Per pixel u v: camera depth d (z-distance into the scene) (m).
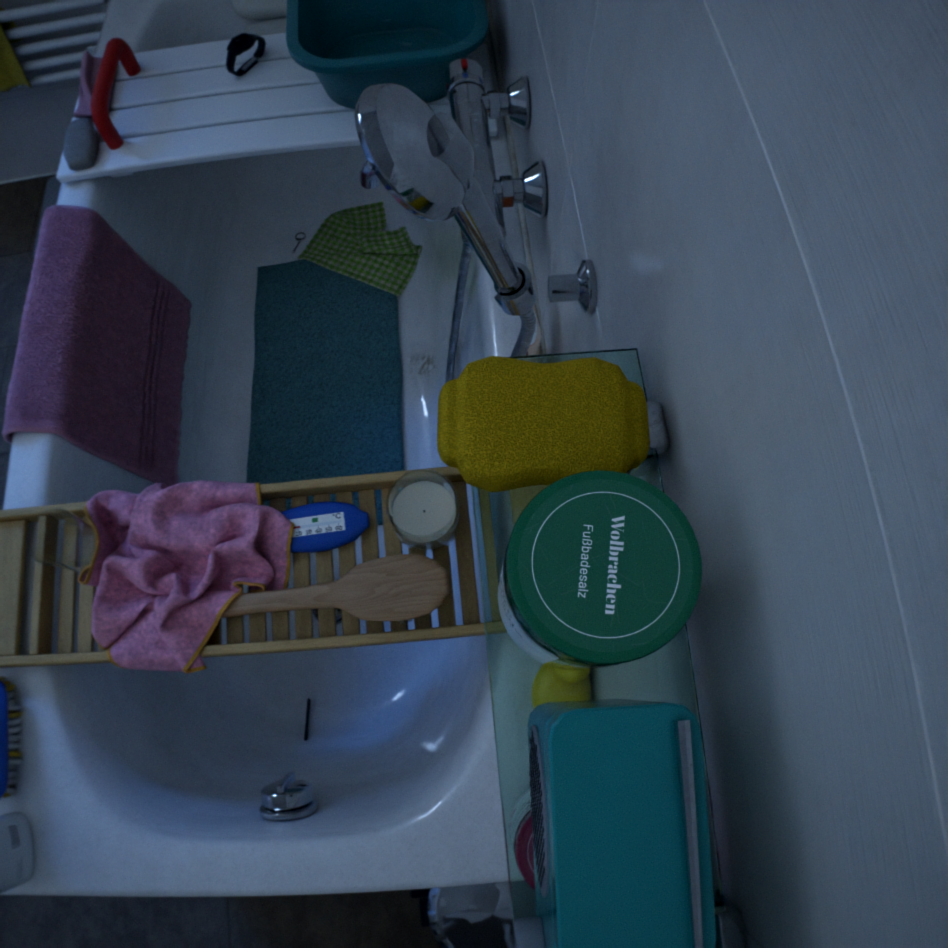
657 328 0.403
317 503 0.786
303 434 1.278
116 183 1.040
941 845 0.167
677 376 0.376
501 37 0.994
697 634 0.376
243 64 1.026
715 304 0.310
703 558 0.359
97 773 0.733
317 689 1.139
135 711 0.864
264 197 1.441
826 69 0.191
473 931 0.920
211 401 1.281
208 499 0.781
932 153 0.152
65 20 1.217
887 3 0.158
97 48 1.091
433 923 0.937
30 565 0.789
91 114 0.984
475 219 0.456
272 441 1.274
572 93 0.555
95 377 0.945
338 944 1.145
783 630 0.267
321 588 0.738
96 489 0.924
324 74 0.912
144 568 0.729
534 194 0.739
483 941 0.916
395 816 0.727
